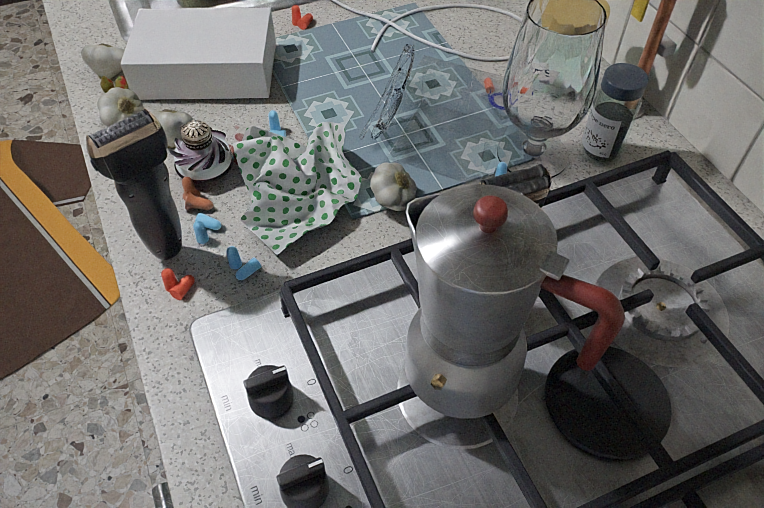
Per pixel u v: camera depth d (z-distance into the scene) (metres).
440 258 0.399
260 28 0.795
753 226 0.687
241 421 0.553
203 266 0.654
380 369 0.582
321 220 0.668
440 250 0.401
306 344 0.550
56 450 1.468
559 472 0.529
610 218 0.639
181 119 0.729
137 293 0.635
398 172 0.678
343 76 0.822
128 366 1.588
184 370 0.587
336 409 0.516
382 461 0.534
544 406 0.562
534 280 0.392
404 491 0.520
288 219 0.672
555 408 0.552
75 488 1.419
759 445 0.503
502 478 0.526
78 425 1.501
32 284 1.720
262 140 0.677
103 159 0.531
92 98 0.799
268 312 0.616
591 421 0.544
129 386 1.558
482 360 0.461
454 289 0.395
